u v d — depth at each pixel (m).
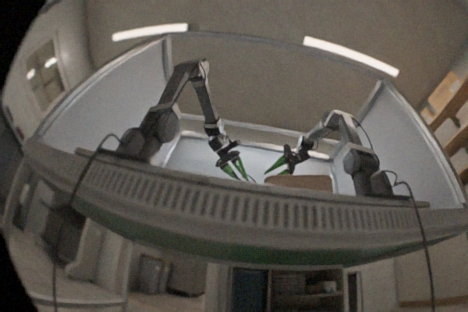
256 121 2.611
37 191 0.591
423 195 0.644
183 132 1.387
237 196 0.219
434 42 1.373
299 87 2.143
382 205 0.325
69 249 0.749
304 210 0.229
